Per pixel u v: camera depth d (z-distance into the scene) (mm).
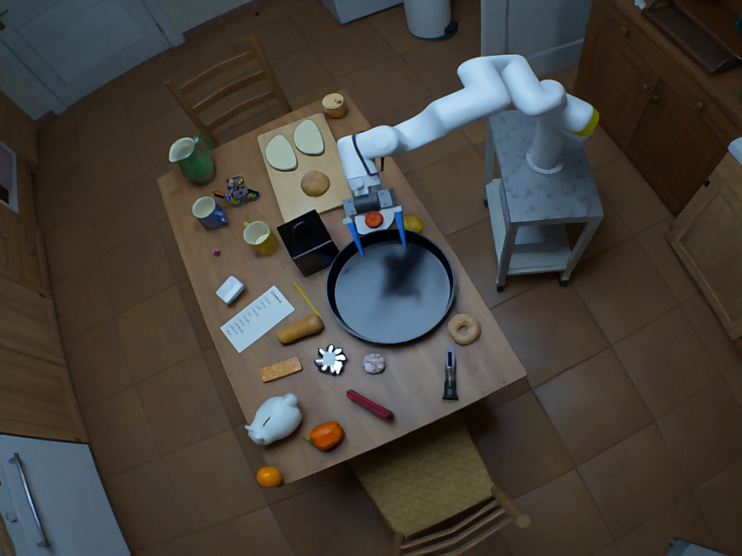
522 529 1884
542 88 1111
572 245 2256
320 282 1540
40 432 1838
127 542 2048
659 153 2002
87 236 2672
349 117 1731
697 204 1750
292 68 2853
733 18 1513
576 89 2360
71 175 2862
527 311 2188
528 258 2037
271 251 1579
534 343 2138
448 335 1434
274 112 2750
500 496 1376
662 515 1797
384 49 2806
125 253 2587
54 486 1740
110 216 2690
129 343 2407
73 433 2072
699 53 1481
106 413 2301
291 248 1435
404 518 1563
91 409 2319
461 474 1588
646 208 2261
